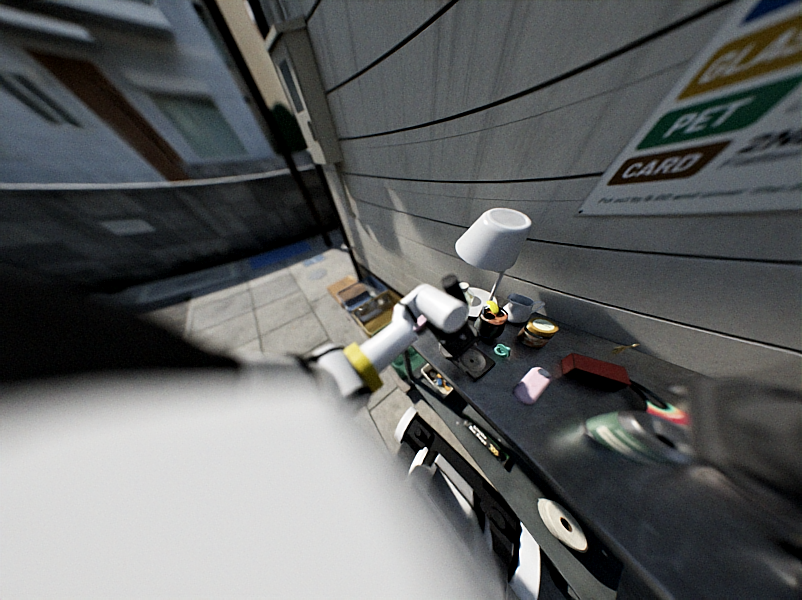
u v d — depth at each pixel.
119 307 0.132
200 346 0.138
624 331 0.582
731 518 0.393
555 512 0.722
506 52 0.509
